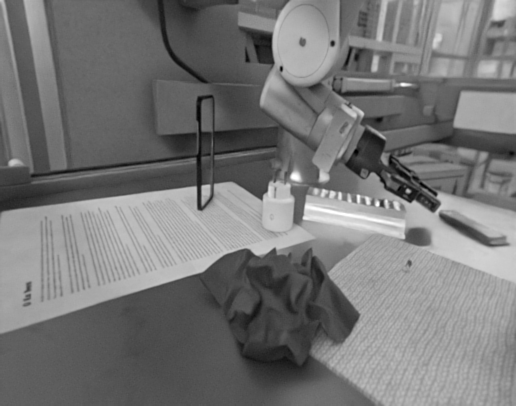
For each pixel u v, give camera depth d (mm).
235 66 965
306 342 297
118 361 286
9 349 295
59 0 662
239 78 986
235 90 916
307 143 633
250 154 920
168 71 832
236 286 363
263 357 279
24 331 313
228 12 911
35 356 289
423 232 570
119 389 263
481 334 344
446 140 2027
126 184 688
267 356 280
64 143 737
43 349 295
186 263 427
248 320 322
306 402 261
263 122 1015
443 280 429
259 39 1775
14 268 400
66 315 333
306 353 289
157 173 741
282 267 352
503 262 496
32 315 331
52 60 692
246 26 1299
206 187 705
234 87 911
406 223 601
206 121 874
